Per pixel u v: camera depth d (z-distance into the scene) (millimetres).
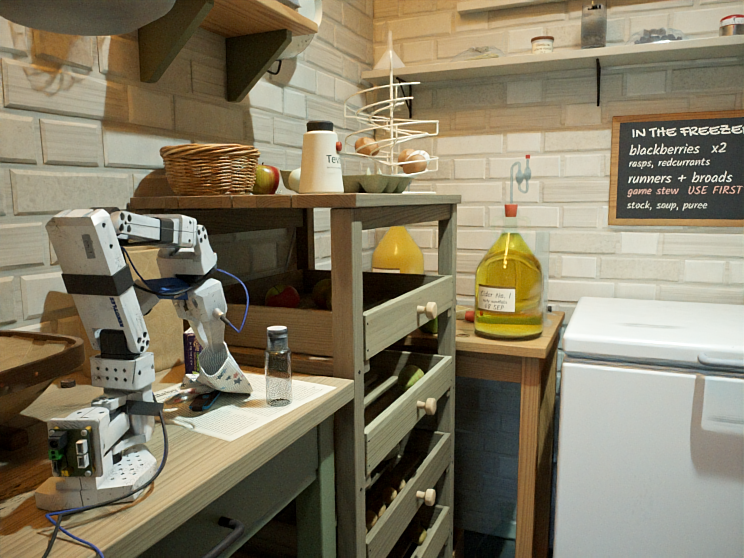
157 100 1041
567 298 1763
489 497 1953
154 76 992
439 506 1412
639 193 1632
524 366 1371
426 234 1917
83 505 495
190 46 1113
